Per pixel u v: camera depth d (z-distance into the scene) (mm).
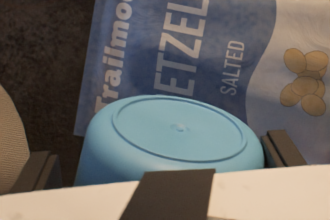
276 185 135
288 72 447
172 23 454
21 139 497
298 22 449
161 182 136
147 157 187
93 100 484
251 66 446
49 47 500
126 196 133
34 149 505
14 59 503
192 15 451
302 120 452
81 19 497
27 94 503
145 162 185
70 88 500
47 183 187
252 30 447
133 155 187
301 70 448
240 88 447
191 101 222
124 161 186
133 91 463
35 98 503
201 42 448
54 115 502
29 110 504
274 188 134
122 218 114
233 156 196
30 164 196
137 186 134
